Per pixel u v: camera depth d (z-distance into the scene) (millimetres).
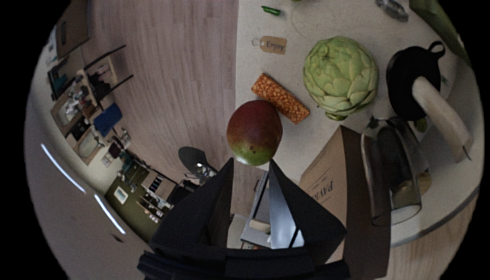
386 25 101
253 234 1150
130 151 5086
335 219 51
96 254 690
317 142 320
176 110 1797
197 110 1660
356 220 140
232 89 1301
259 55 227
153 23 921
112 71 1210
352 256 107
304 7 143
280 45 202
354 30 138
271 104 277
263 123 221
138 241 2900
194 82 1371
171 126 2131
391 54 130
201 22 883
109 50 1286
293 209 60
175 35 1010
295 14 157
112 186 4340
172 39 1048
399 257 113
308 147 341
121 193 4268
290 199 67
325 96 144
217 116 1620
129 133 3401
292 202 65
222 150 2078
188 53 1135
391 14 81
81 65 1715
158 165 4205
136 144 3791
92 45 1227
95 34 999
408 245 110
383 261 92
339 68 117
